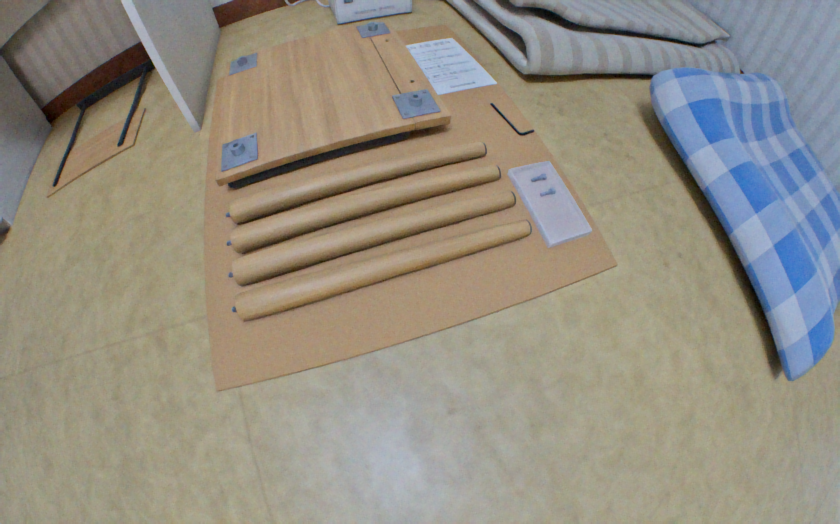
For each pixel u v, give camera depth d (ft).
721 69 2.157
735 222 1.313
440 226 1.541
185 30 1.767
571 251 1.507
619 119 1.959
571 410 1.223
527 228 1.480
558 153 1.798
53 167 2.038
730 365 1.223
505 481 1.118
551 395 1.255
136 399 1.241
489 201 1.533
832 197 1.247
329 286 1.354
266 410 1.252
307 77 1.876
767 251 1.150
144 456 1.125
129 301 1.458
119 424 1.179
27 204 1.872
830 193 1.265
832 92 1.062
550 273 1.463
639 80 2.214
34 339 1.336
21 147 1.883
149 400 1.244
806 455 0.849
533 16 1.944
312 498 1.102
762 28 1.631
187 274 1.519
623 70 2.045
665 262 1.491
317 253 1.423
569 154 1.796
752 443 1.012
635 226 1.586
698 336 1.310
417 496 1.108
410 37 2.328
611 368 1.285
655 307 1.391
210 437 1.192
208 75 2.229
